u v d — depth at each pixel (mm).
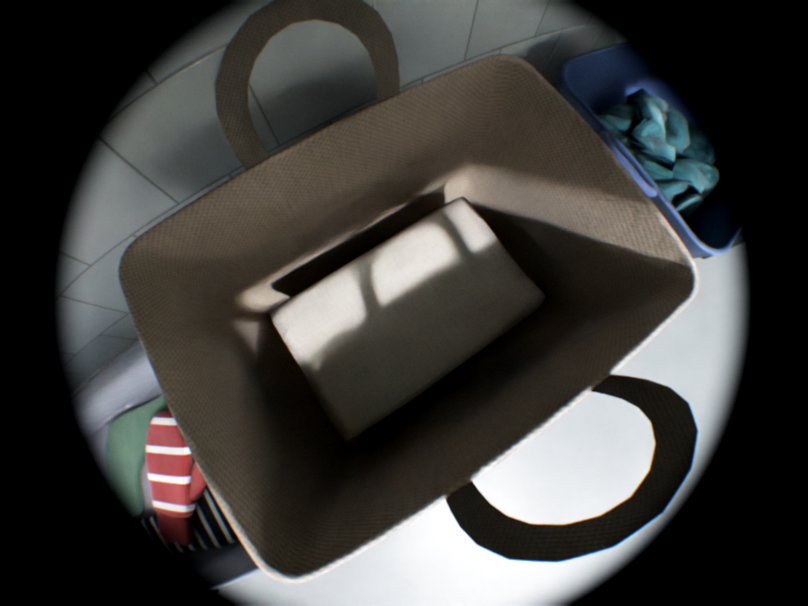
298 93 329
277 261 432
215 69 250
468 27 365
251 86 288
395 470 326
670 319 240
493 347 567
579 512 708
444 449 298
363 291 418
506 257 428
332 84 344
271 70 285
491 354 564
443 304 423
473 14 347
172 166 312
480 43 403
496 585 667
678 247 258
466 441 282
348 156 318
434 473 254
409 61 372
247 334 447
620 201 292
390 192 445
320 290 410
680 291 261
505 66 305
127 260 241
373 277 421
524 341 536
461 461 244
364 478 365
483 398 391
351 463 454
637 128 457
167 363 237
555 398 246
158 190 327
